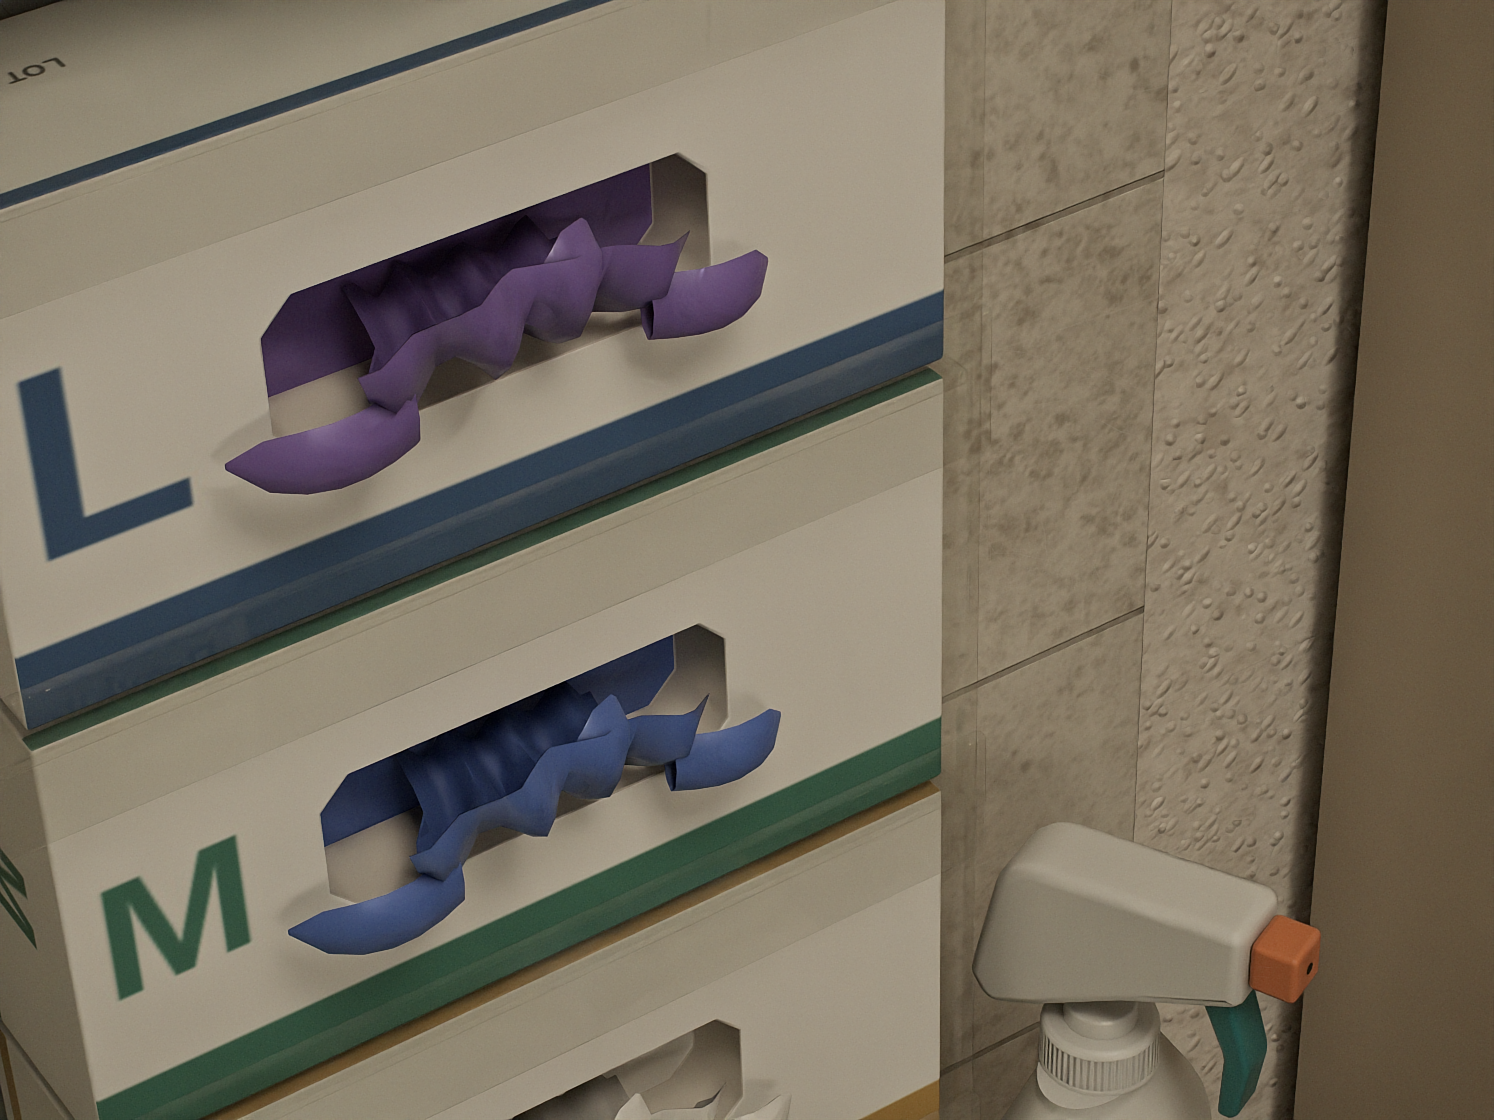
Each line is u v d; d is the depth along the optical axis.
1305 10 1.045
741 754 0.904
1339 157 1.084
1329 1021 1.256
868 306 0.881
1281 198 1.079
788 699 0.934
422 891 0.861
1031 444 1.057
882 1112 1.043
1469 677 1.120
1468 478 1.085
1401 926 1.199
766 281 0.859
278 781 0.851
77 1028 0.858
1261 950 0.987
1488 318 1.051
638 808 0.923
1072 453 1.069
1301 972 0.987
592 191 0.847
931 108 0.861
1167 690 1.164
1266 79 1.050
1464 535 1.097
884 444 0.908
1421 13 1.028
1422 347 1.081
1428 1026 1.206
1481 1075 1.191
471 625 0.860
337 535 0.824
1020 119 0.990
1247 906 0.992
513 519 0.851
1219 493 1.130
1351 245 1.107
